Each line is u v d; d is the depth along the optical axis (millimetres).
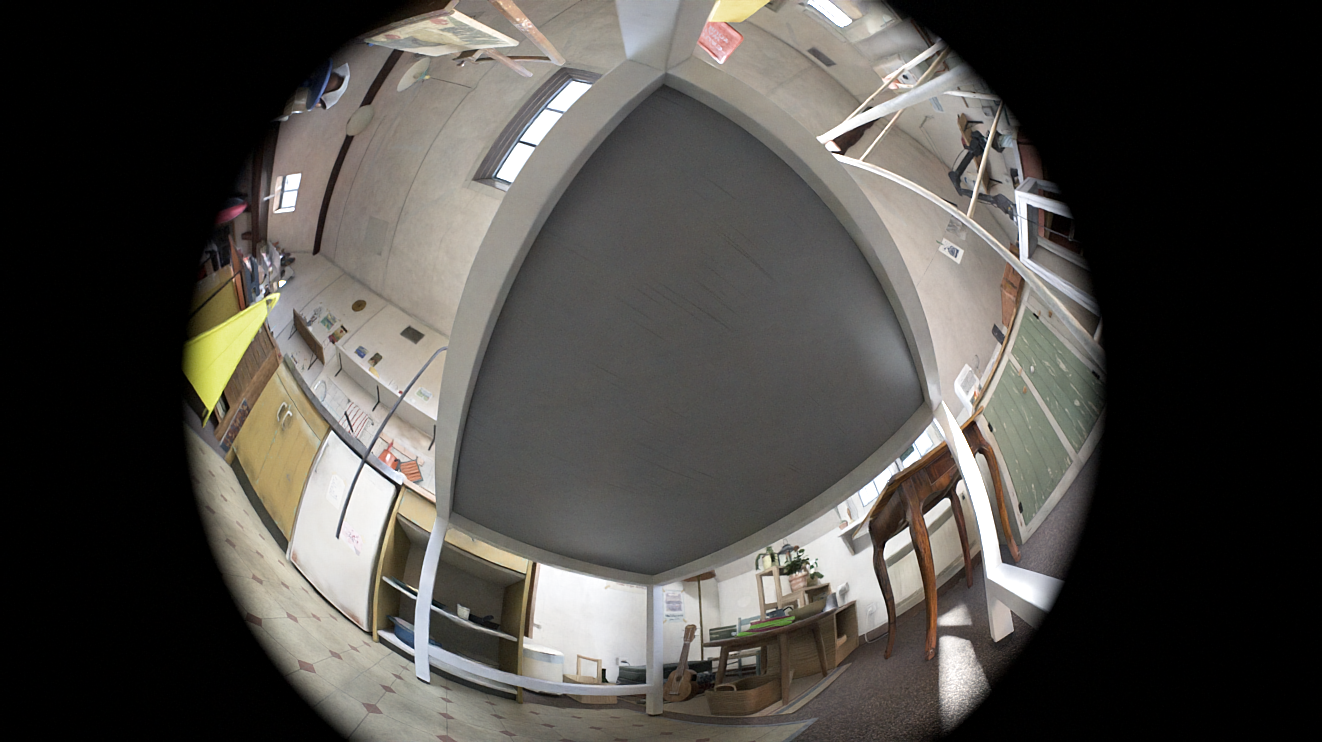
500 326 378
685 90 164
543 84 855
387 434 1315
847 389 446
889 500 634
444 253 1721
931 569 274
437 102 593
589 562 984
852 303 342
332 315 1224
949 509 637
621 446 530
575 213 286
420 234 1557
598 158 242
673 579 990
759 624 779
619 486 614
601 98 155
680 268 332
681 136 222
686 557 930
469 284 286
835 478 636
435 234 1595
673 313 371
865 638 606
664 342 398
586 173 254
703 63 110
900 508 549
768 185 254
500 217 240
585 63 743
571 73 870
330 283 1244
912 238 930
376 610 314
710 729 259
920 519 422
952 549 450
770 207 273
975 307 627
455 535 869
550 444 531
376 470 777
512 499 680
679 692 650
